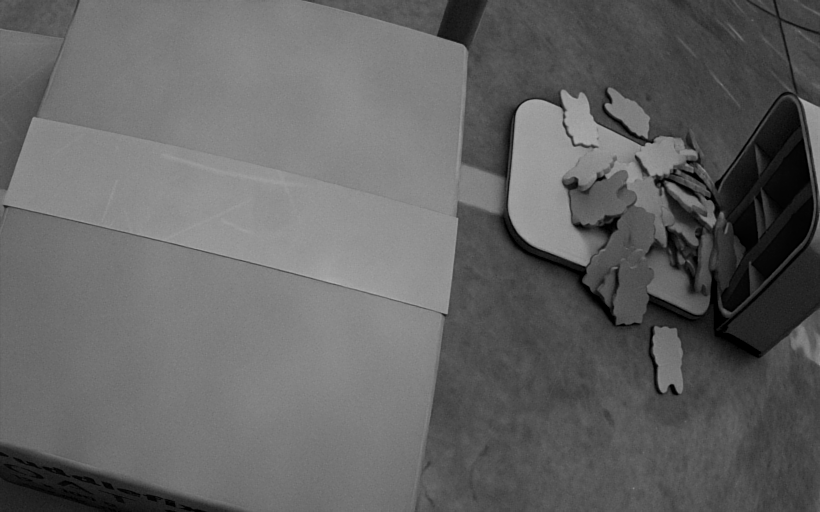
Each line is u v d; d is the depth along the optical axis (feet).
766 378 2.882
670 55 3.398
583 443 2.898
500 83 3.359
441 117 1.325
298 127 1.332
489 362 3.014
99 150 1.339
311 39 1.381
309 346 1.227
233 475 1.181
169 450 1.197
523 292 3.083
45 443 1.211
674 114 3.291
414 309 1.233
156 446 1.200
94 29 1.411
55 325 1.260
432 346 1.215
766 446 2.792
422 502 2.887
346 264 1.259
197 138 1.336
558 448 2.901
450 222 1.269
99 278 1.277
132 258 1.283
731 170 2.862
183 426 1.206
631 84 3.343
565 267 3.101
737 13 3.529
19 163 1.341
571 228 3.071
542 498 2.854
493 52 3.408
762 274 2.604
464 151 3.270
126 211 1.305
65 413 1.222
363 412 1.195
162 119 1.350
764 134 2.447
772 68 3.400
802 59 3.422
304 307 1.245
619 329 3.013
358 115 1.333
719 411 2.872
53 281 1.281
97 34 1.408
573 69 3.372
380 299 1.241
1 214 1.683
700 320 2.994
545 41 3.421
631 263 2.905
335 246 1.268
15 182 1.332
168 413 1.212
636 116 3.261
